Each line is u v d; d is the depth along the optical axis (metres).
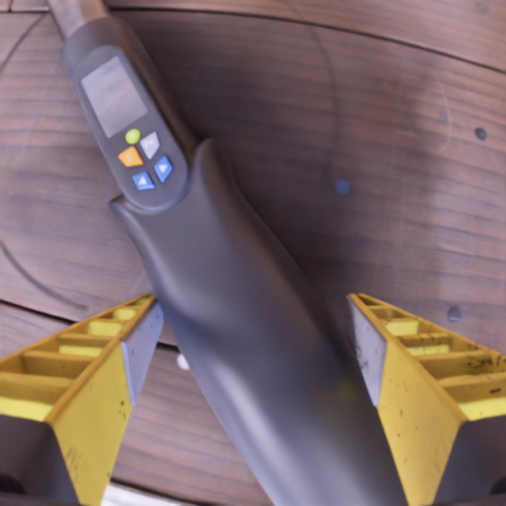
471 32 0.156
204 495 0.155
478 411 0.067
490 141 0.154
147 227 0.119
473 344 0.083
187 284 0.113
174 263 0.115
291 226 0.158
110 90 0.124
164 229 0.118
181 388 0.158
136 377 0.098
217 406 0.112
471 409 0.067
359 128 0.158
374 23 0.159
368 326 0.103
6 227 0.165
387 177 0.156
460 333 0.152
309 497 0.101
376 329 0.099
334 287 0.156
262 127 0.160
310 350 0.108
